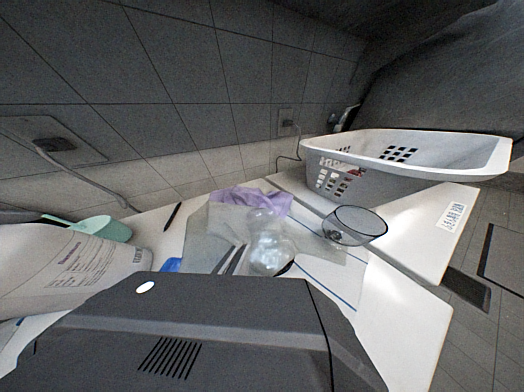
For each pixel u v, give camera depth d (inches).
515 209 47.47
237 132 15.73
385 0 9.90
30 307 4.52
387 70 18.51
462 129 15.85
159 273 2.31
